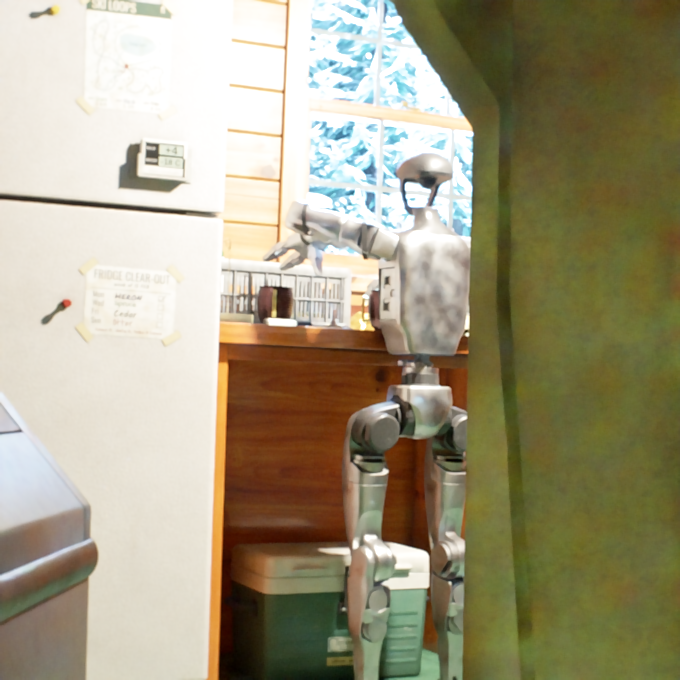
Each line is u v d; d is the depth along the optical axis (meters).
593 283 1.427
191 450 3.055
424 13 1.426
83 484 2.941
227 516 3.886
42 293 2.908
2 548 0.883
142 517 3.000
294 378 3.990
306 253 3.461
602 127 1.425
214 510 3.263
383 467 3.241
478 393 1.495
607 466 1.408
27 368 2.891
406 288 3.198
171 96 3.049
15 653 0.914
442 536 3.345
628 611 1.386
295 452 3.986
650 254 1.383
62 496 1.057
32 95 2.905
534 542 1.465
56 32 2.931
